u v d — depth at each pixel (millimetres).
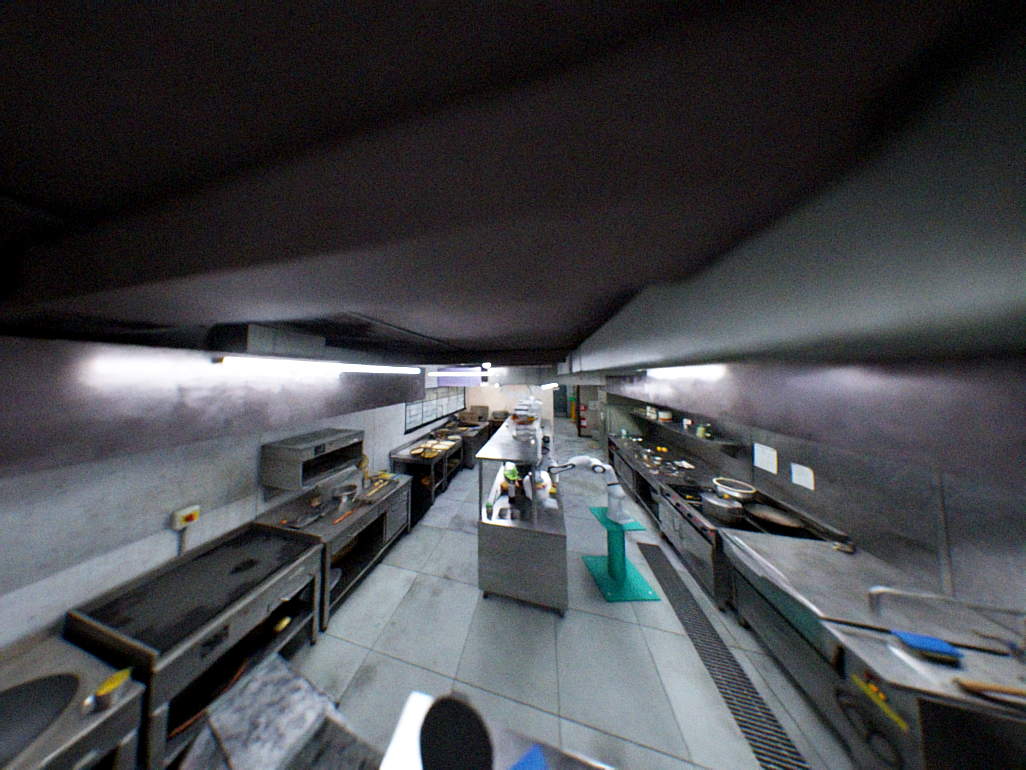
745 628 1588
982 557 1065
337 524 1779
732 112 201
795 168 187
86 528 1118
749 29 201
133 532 1245
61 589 1058
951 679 836
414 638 1535
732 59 203
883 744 898
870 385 778
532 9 202
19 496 977
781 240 246
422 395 2645
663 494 2461
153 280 408
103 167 353
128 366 773
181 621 1068
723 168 200
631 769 1022
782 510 1907
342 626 1610
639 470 3028
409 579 1982
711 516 1858
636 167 218
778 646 1332
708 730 1133
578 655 1439
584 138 231
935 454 651
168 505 1363
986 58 132
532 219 242
